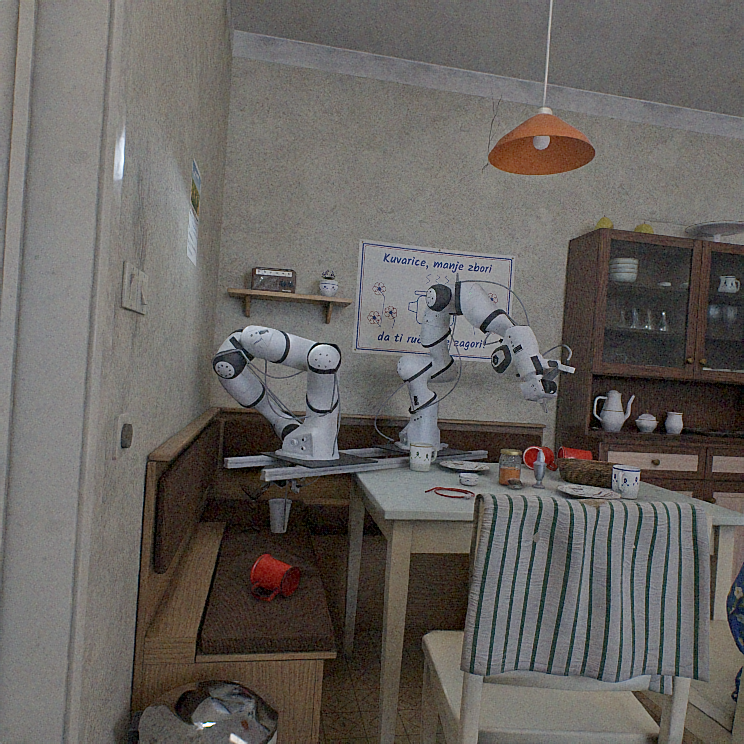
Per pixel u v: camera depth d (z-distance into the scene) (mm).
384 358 2785
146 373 1214
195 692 1149
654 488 1970
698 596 942
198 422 1936
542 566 945
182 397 1761
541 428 2924
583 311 2761
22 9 763
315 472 1779
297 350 1904
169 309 1437
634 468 1796
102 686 1017
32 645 792
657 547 945
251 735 1065
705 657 925
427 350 2817
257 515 2342
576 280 2844
